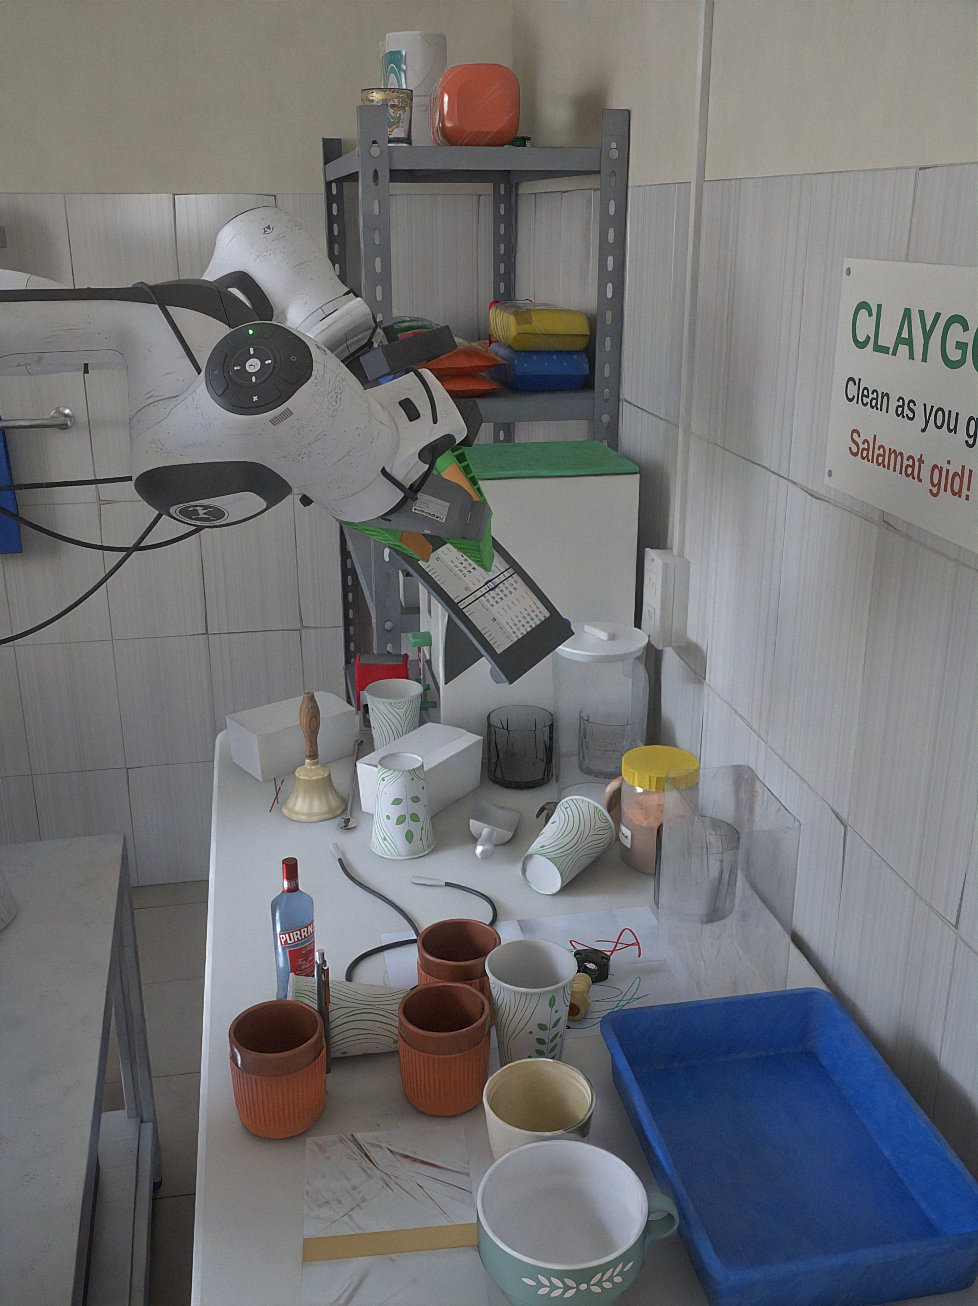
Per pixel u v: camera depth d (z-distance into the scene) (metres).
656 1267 0.904
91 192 2.376
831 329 1.182
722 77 1.408
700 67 1.439
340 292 1.244
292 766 1.698
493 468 1.612
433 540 1.245
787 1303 0.851
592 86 1.914
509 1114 1.013
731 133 1.392
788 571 1.313
